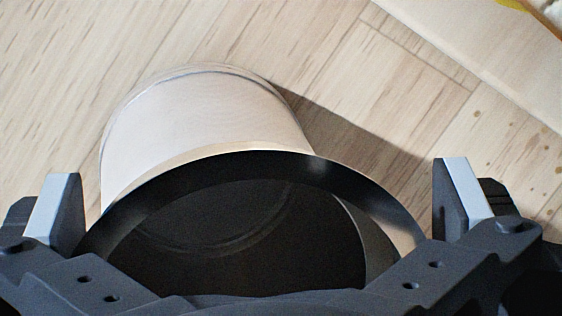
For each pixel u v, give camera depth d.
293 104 0.342
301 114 0.343
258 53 0.334
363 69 0.341
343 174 0.250
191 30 0.329
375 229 0.278
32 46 0.324
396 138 0.351
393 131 0.350
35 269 0.212
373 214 0.255
